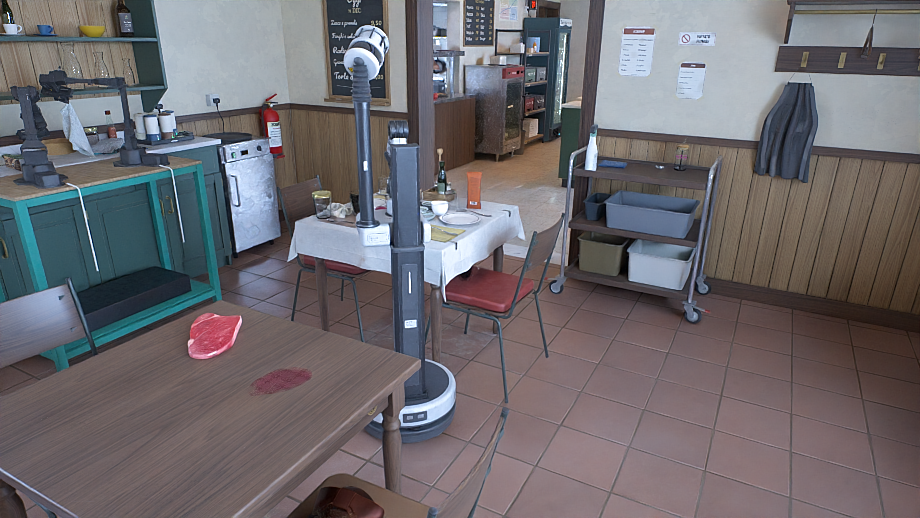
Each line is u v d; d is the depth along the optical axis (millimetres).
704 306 3748
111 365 1569
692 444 2462
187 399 1428
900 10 2838
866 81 3191
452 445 2435
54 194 2644
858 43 3156
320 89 4958
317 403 1420
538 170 7561
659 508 2123
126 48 3806
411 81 4507
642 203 3846
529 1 9186
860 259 3470
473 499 1229
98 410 1382
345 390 1474
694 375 2971
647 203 3831
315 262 3163
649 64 3679
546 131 9543
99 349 3132
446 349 3183
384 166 4896
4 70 3238
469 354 3136
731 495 2189
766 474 2297
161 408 1392
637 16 3627
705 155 3693
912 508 2139
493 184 6800
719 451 2422
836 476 2292
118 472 1188
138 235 3599
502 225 2968
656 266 3601
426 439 2409
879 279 3456
